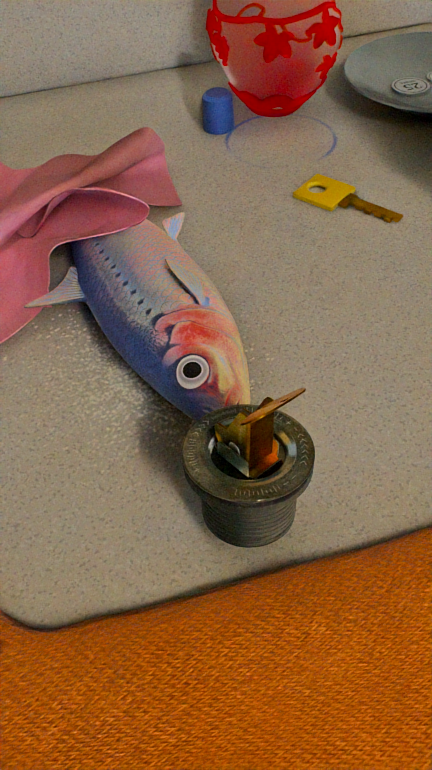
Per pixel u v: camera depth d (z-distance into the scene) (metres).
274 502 0.201
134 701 0.192
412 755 0.179
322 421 0.268
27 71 0.467
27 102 0.469
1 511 0.248
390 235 0.346
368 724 0.185
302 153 0.404
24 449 0.267
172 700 0.192
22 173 0.403
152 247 0.297
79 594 0.225
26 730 0.189
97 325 0.313
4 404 0.283
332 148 0.405
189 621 0.209
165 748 0.184
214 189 0.383
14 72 0.465
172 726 0.187
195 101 0.457
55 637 0.209
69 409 0.279
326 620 0.205
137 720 0.189
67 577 0.229
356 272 0.328
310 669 0.195
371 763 0.179
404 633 0.200
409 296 0.314
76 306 0.322
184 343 0.250
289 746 0.182
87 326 0.312
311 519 0.239
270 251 0.343
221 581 0.225
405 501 0.242
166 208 0.373
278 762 0.180
